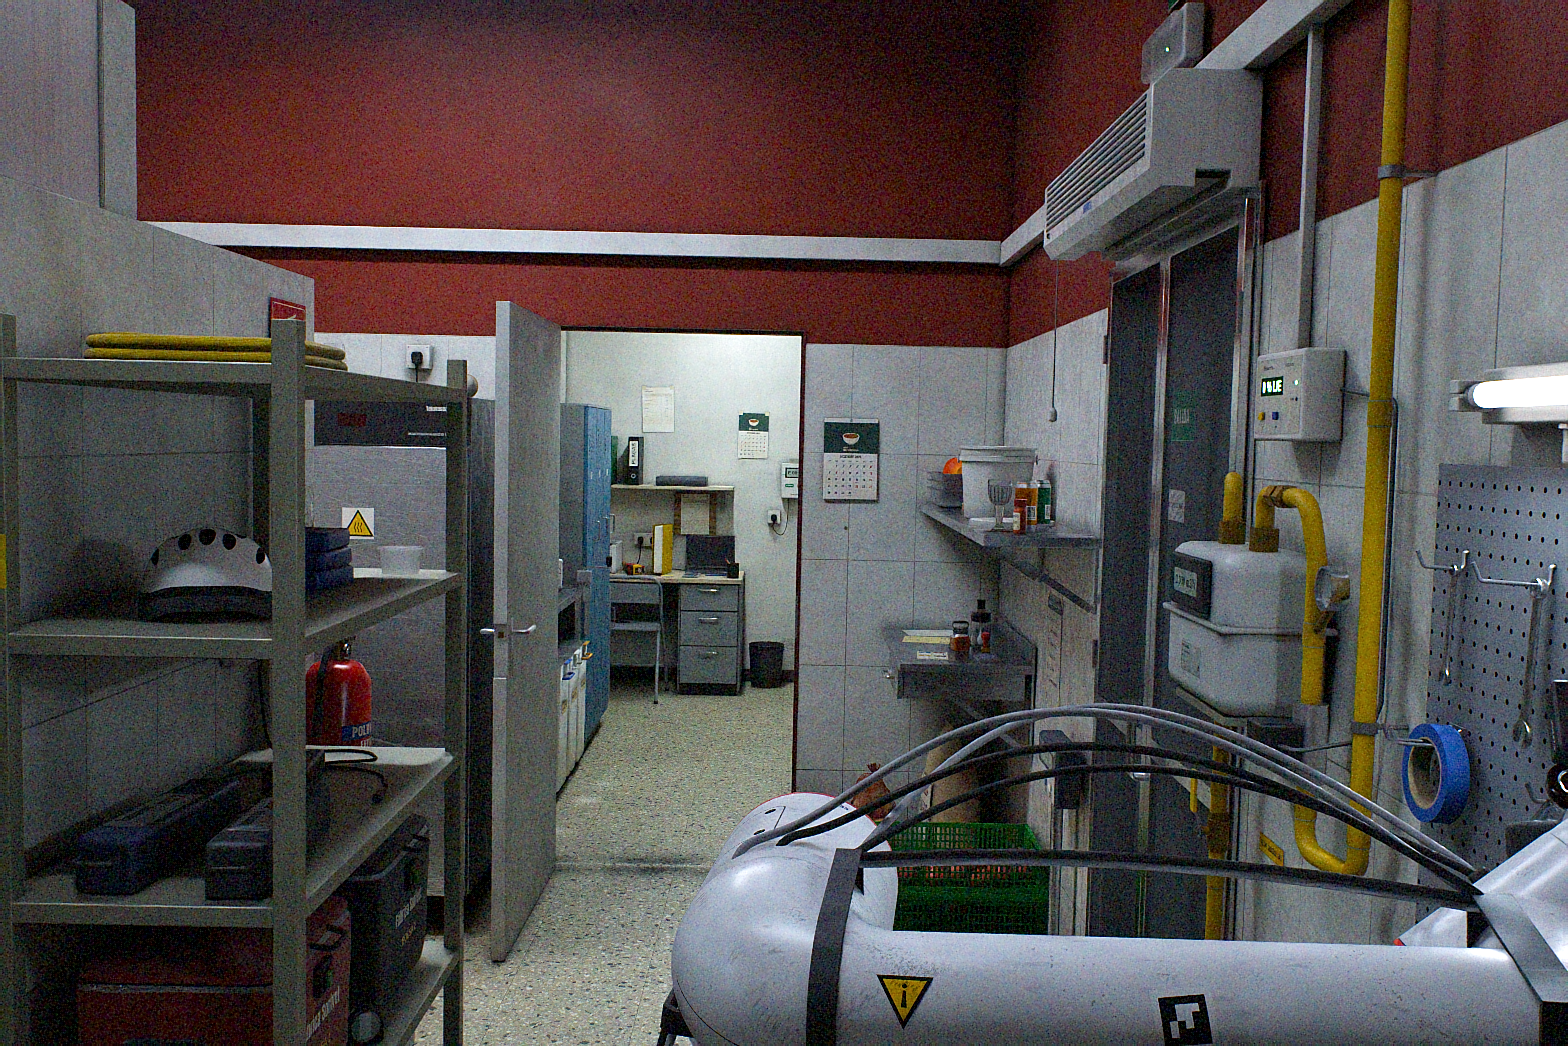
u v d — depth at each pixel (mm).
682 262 5096
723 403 9226
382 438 4379
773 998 663
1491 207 1582
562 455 6830
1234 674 1991
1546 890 719
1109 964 653
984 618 4682
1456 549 1591
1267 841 2263
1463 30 1674
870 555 5163
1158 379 2891
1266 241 2354
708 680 8760
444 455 4383
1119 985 645
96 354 2008
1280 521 2239
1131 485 3358
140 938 2137
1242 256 2368
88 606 2214
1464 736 1560
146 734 2425
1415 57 1802
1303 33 2148
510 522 4238
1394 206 1710
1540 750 1406
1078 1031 638
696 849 5513
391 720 4438
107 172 2404
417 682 4431
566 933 4558
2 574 1798
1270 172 2342
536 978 4177
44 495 2076
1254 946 662
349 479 4387
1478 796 1529
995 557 5096
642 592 8438
